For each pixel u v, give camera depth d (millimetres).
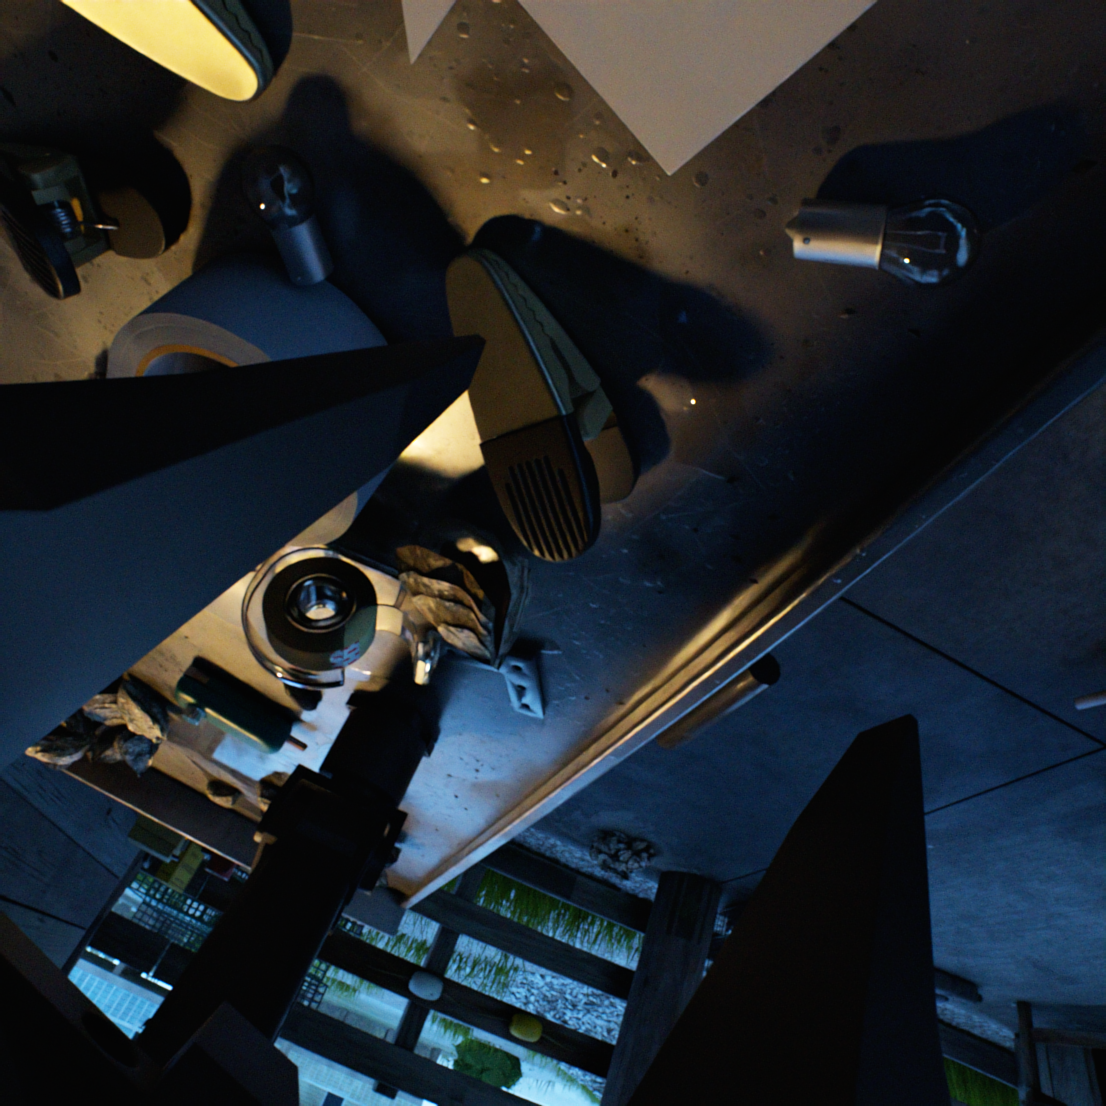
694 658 340
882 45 147
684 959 2844
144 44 178
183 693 558
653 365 231
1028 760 1741
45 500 55
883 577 1456
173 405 65
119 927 2462
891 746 86
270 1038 290
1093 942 2401
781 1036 68
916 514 216
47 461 56
